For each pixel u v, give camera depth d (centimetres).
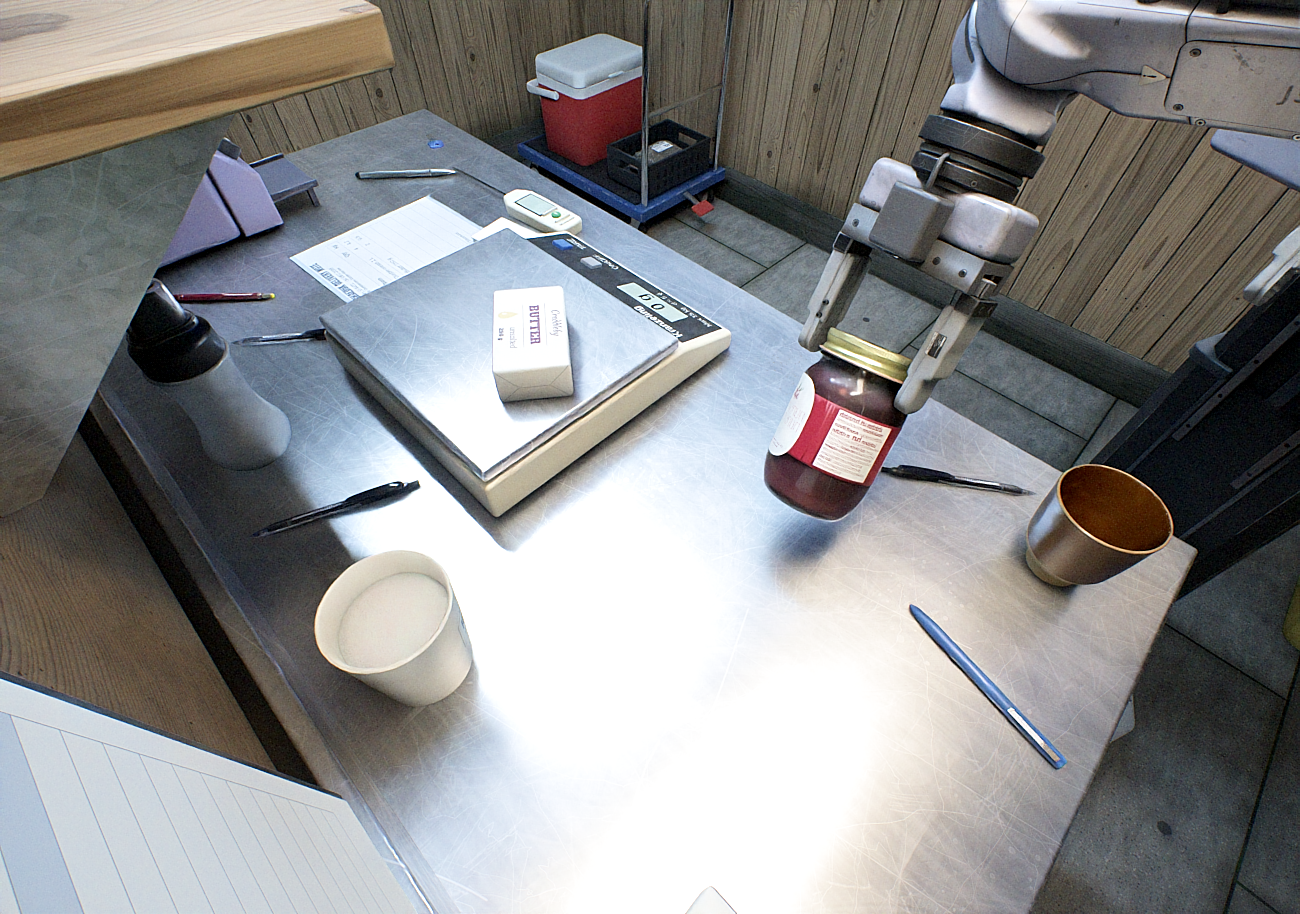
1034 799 41.3
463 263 66.0
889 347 204.4
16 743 14.0
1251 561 156.2
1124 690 46.0
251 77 20.5
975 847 39.5
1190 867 114.7
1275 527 79.6
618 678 45.7
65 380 25.6
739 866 38.5
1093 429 183.4
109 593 31.4
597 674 45.8
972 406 188.2
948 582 51.2
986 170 33.5
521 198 84.2
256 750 34.3
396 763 41.7
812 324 43.7
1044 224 179.1
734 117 233.4
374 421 60.9
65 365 25.3
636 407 60.1
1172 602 50.6
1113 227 167.4
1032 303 194.1
